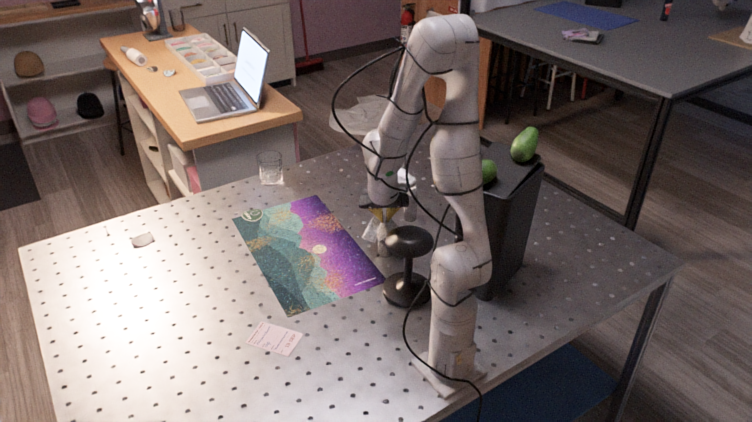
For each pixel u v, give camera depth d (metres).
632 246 1.646
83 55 4.006
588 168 3.562
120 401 1.215
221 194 1.884
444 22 0.947
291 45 4.469
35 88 3.938
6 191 3.354
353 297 1.476
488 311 1.432
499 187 1.314
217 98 2.165
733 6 3.364
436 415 1.196
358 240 1.675
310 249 1.641
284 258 1.608
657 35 2.924
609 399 2.149
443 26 0.940
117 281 1.531
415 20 4.241
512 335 1.365
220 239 1.682
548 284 1.514
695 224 3.068
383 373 1.273
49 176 3.513
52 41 3.862
